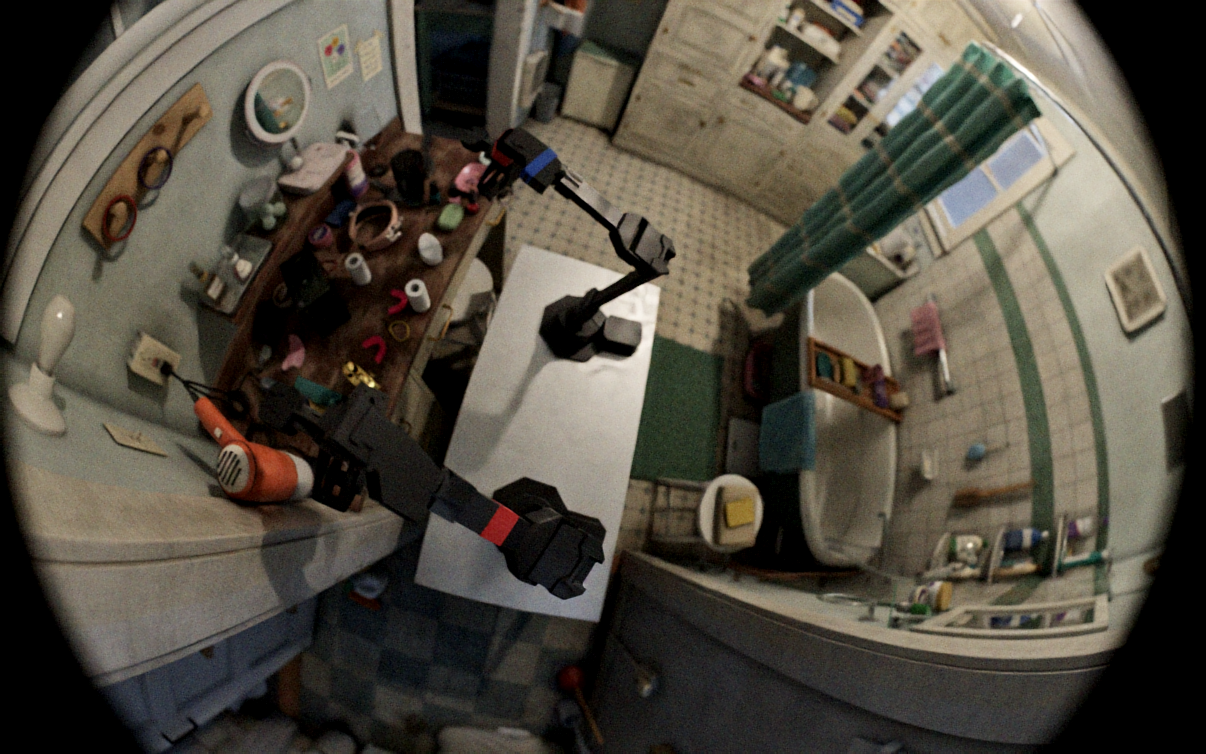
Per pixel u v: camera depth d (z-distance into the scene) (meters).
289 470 0.390
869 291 1.768
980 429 0.927
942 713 0.141
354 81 0.612
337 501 0.299
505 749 0.862
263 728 0.492
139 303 0.259
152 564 0.091
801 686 0.413
